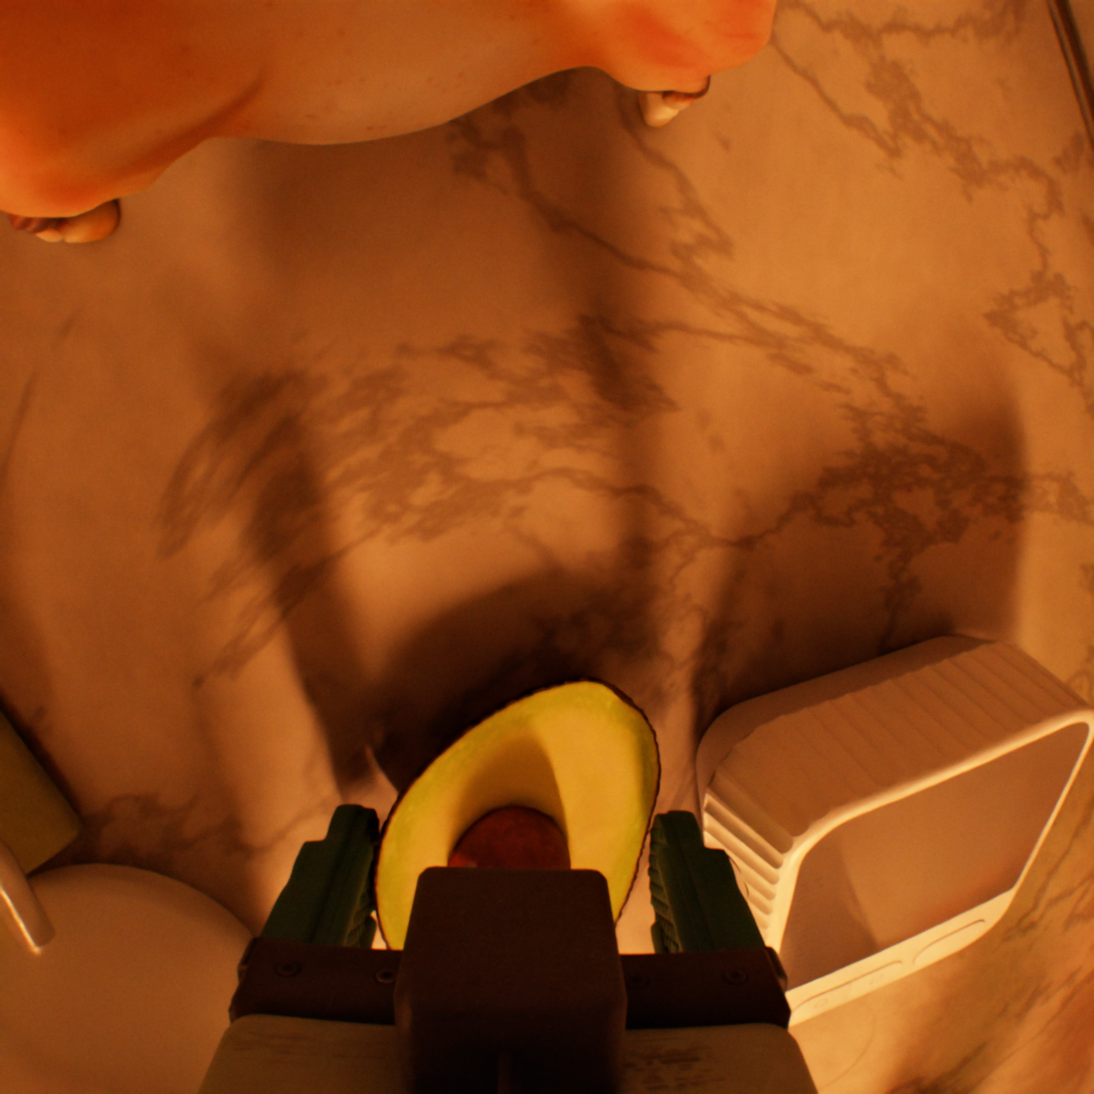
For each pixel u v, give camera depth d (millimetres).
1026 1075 376
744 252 236
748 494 253
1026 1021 361
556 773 226
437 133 209
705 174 229
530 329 227
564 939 119
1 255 189
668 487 246
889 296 250
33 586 209
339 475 223
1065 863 335
